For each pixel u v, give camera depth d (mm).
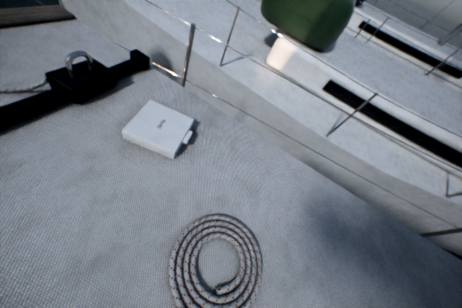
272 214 431
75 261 283
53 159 350
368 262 442
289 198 471
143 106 486
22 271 264
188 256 323
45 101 386
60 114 402
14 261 267
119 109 457
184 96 556
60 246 287
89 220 315
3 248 271
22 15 513
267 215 425
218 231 365
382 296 408
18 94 399
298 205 468
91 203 329
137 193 362
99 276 282
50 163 345
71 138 381
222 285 323
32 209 302
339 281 394
